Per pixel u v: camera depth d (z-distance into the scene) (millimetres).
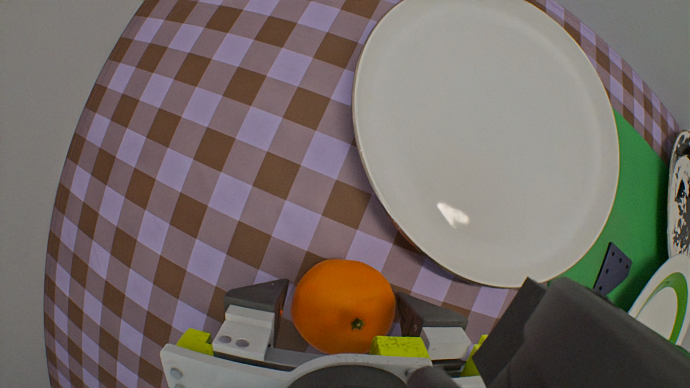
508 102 221
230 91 219
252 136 217
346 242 216
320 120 221
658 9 138
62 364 189
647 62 216
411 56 220
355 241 217
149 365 200
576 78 225
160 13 220
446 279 218
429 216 211
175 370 93
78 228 204
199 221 212
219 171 215
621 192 229
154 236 209
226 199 214
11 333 129
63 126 189
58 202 203
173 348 95
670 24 139
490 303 219
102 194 208
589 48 242
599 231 197
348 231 217
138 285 205
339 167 219
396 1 230
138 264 206
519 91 222
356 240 217
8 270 136
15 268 147
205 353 107
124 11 201
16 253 149
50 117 167
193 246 210
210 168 215
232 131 217
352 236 217
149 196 210
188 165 214
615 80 242
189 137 215
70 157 207
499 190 216
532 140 220
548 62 226
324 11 226
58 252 200
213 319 208
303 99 221
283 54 222
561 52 224
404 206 208
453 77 220
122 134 212
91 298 200
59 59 150
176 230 210
